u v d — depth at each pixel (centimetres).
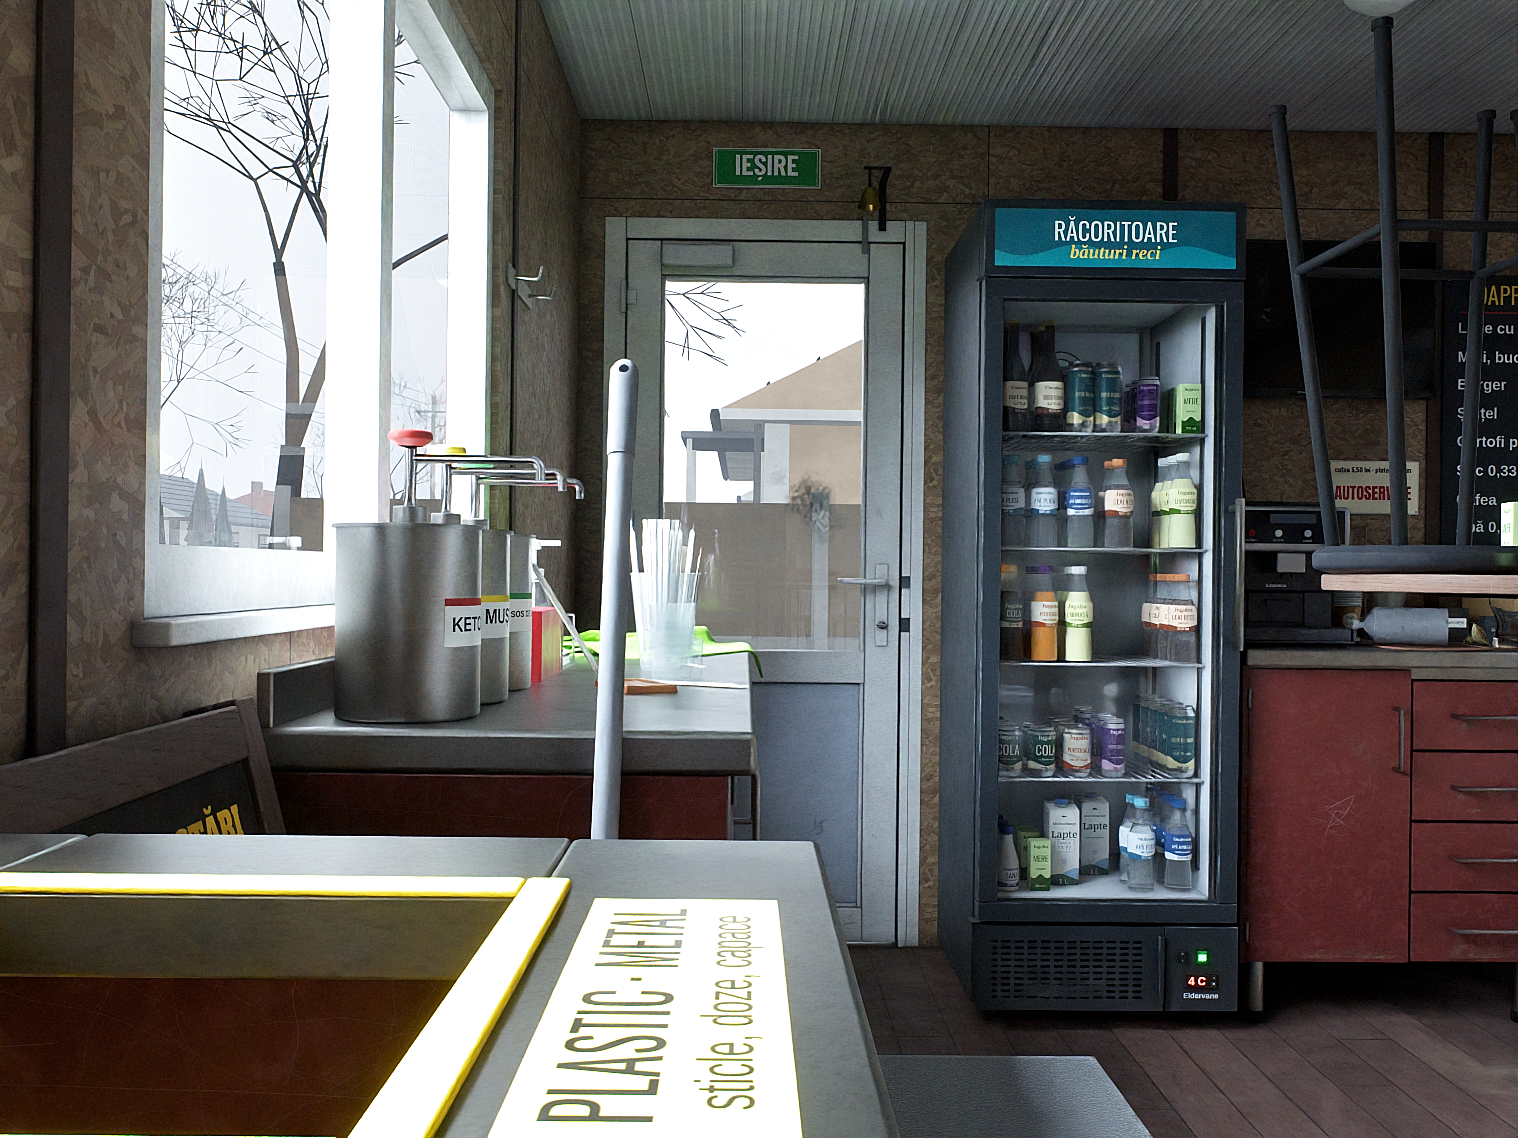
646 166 374.9
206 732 104.5
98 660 97.4
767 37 316.1
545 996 35.5
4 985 54.6
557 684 167.4
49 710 89.4
